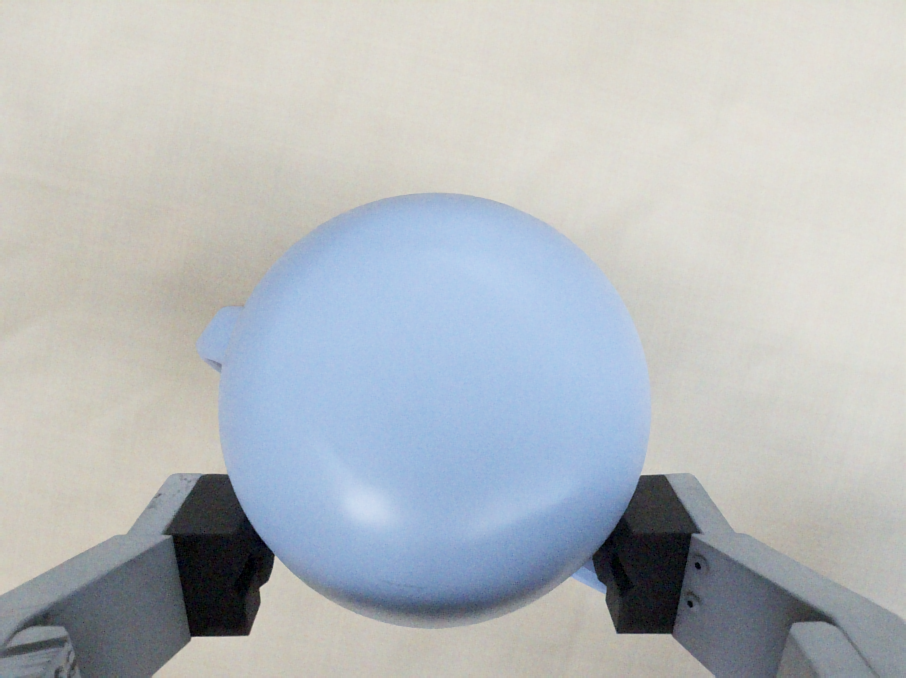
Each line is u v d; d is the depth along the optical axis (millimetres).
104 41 269
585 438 63
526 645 310
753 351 299
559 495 62
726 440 303
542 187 285
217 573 82
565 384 64
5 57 268
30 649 60
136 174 276
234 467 67
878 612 66
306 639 305
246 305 72
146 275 281
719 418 302
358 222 72
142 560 76
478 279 67
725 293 295
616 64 281
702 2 279
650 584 85
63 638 61
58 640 61
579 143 284
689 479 94
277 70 274
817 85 286
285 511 62
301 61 274
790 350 300
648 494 90
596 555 99
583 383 65
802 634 64
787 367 300
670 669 316
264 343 66
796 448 305
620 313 72
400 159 281
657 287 293
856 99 287
